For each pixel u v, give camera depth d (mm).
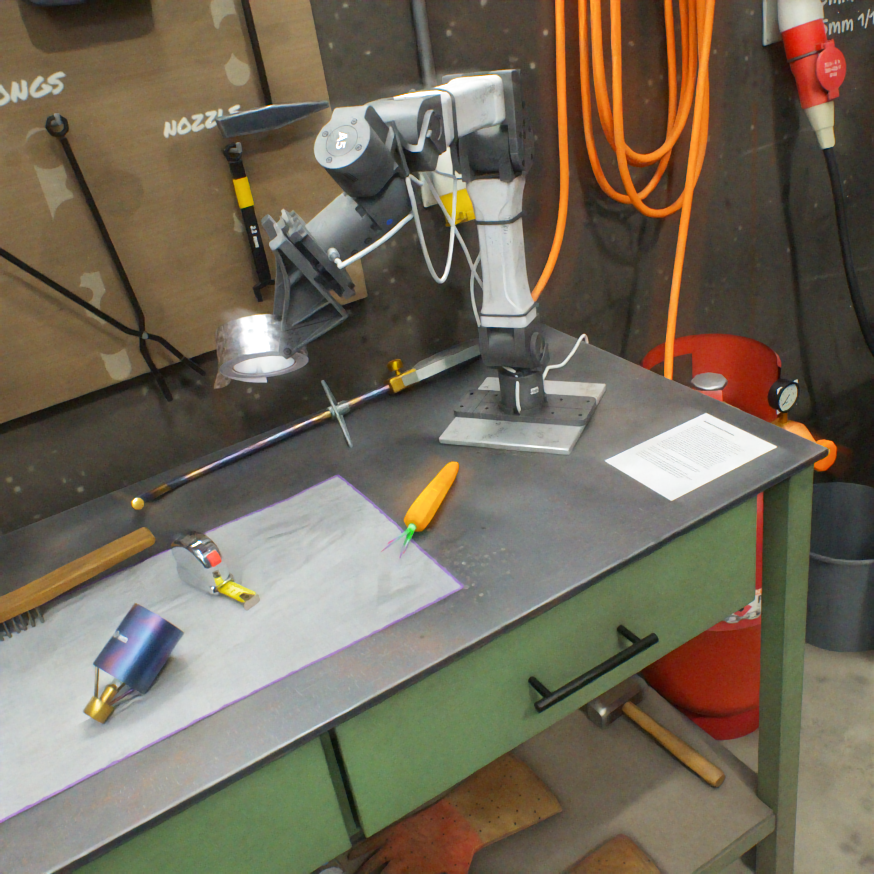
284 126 1267
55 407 1260
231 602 1069
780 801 1481
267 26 1210
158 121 1180
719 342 1711
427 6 1340
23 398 1210
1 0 1049
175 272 1257
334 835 960
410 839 1496
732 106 1716
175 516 1254
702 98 1464
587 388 1386
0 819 840
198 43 1173
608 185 1568
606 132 1498
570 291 1665
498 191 1166
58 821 831
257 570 1118
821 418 2204
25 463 1264
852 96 1877
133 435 1331
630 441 1257
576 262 1649
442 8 1353
